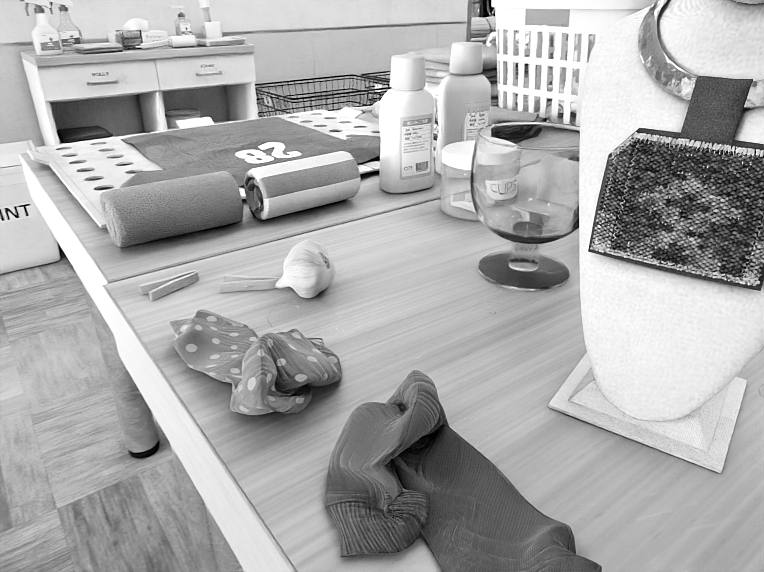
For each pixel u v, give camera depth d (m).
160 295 0.626
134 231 0.718
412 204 0.894
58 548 1.266
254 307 0.606
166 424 0.549
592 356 0.435
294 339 0.482
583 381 0.471
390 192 0.937
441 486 0.374
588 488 0.382
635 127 0.405
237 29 2.981
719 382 0.390
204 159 1.063
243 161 1.060
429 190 0.954
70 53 2.361
